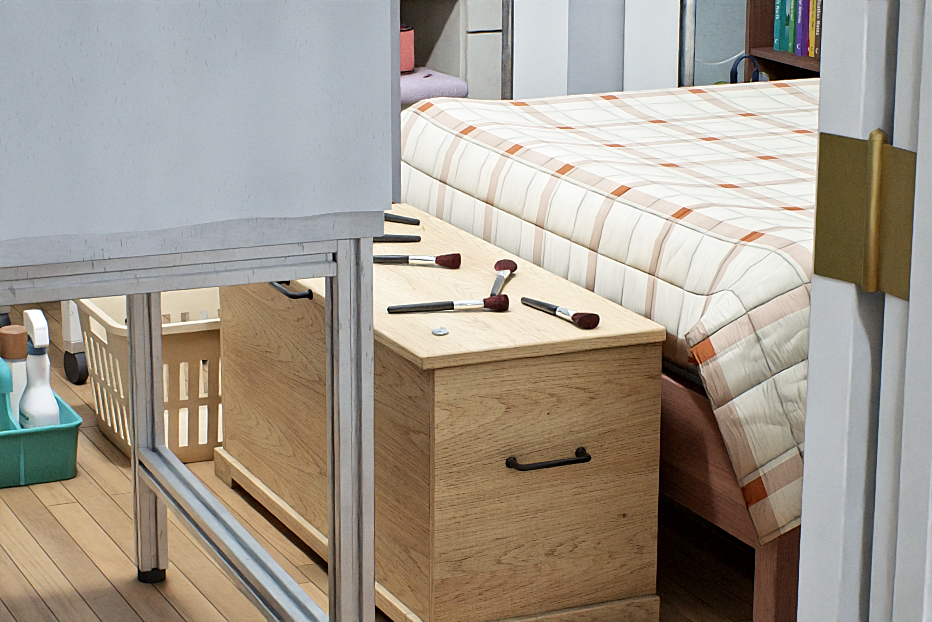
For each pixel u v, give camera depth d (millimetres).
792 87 4622
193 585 3653
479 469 3315
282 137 2561
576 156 3879
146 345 3576
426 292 3568
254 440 3993
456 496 3309
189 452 4230
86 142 2474
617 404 3385
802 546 1529
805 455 1514
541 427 3341
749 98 4532
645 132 4203
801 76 6517
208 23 2508
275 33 2531
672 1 4828
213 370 4195
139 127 2489
